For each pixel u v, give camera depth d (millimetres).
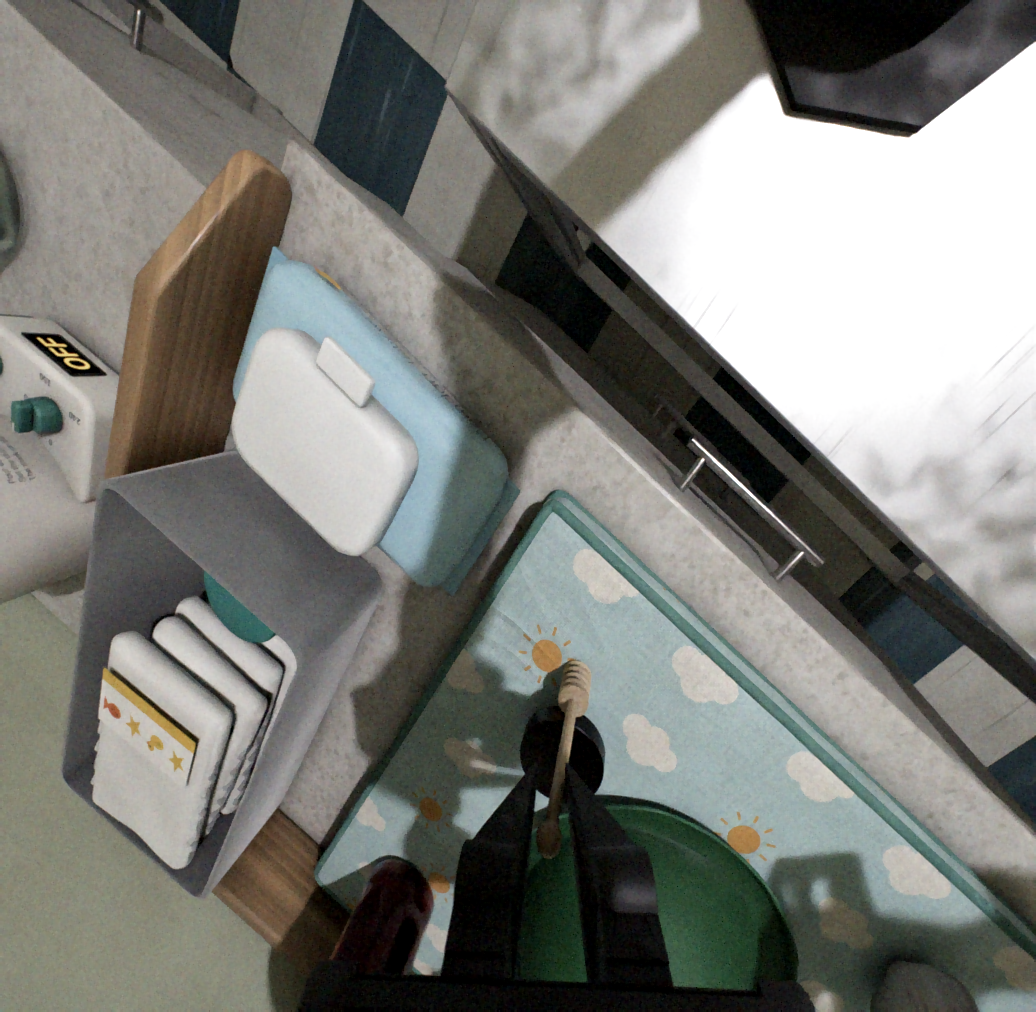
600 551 255
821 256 306
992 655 690
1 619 444
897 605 1073
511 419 279
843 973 298
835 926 288
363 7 991
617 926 128
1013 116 264
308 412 220
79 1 674
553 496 277
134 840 365
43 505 315
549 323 877
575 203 333
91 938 349
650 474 273
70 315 342
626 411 627
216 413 314
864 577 1073
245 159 241
